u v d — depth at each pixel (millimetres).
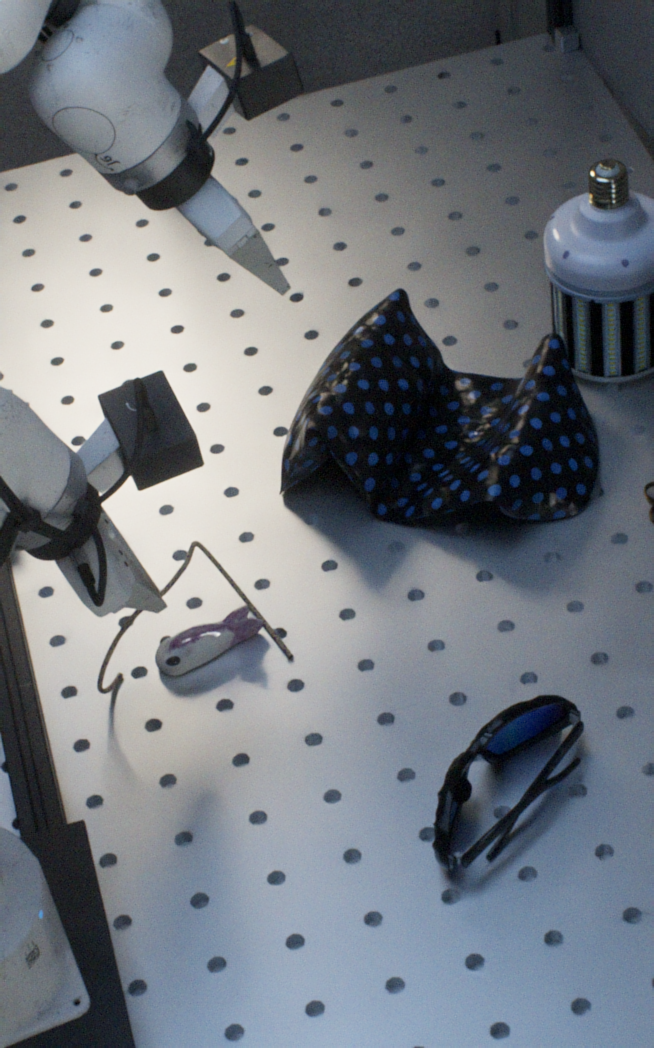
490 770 1423
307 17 2974
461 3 3023
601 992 1297
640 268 1574
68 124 1381
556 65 1966
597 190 1565
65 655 1542
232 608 1553
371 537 1584
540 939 1328
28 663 1502
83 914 1341
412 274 1786
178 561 1592
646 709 1441
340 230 1839
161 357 1754
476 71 1975
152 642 1540
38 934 1263
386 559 1566
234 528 1608
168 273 1829
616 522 1563
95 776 1462
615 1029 1279
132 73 1375
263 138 1946
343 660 1505
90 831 1430
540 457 1555
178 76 2988
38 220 1904
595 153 1868
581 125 1898
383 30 3021
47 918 1277
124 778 1457
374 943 1342
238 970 1341
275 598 1554
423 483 1606
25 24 1336
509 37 2963
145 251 1854
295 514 1610
